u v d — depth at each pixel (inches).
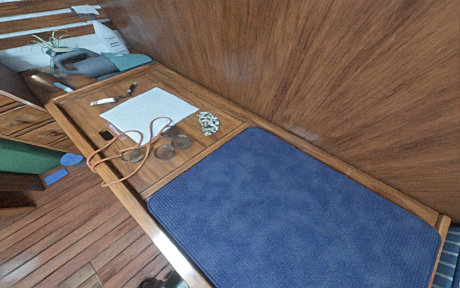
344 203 14.65
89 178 38.15
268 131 22.08
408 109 10.32
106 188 36.77
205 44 18.43
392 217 14.04
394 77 9.42
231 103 25.51
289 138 21.37
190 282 12.19
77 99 26.02
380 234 13.18
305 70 12.83
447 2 6.34
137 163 19.09
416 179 14.52
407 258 12.34
